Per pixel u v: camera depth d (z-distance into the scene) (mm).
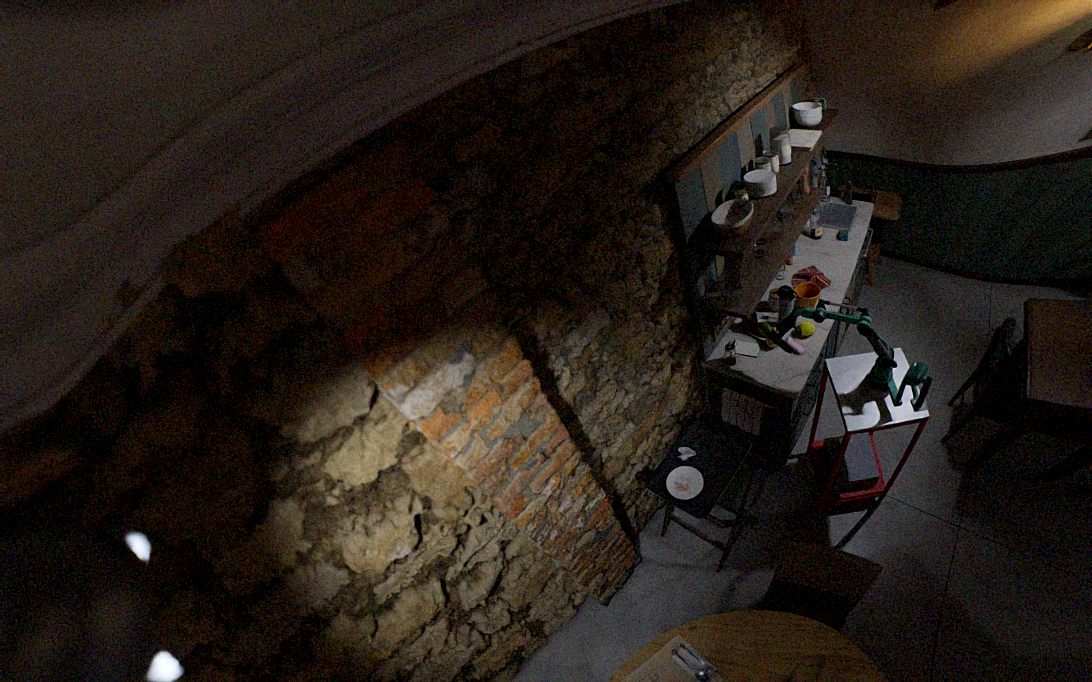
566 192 1196
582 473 1508
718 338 2067
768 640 1138
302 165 716
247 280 746
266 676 1003
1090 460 1279
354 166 712
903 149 2265
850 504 1899
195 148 428
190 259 626
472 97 906
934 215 2357
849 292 2297
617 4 1070
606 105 1182
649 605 2042
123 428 611
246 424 832
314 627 1073
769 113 1841
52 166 185
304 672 1037
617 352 1600
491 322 1030
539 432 1258
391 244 804
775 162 1694
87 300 484
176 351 698
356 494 1054
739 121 1564
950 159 2021
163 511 688
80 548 146
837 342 2351
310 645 1106
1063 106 1652
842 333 2485
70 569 135
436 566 1367
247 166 639
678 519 2349
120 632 136
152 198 457
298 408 855
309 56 450
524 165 1076
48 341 461
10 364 441
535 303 1271
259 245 719
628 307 1563
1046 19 1559
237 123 465
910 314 2504
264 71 405
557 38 984
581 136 1165
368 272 789
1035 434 1541
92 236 358
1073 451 1457
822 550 1220
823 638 1032
